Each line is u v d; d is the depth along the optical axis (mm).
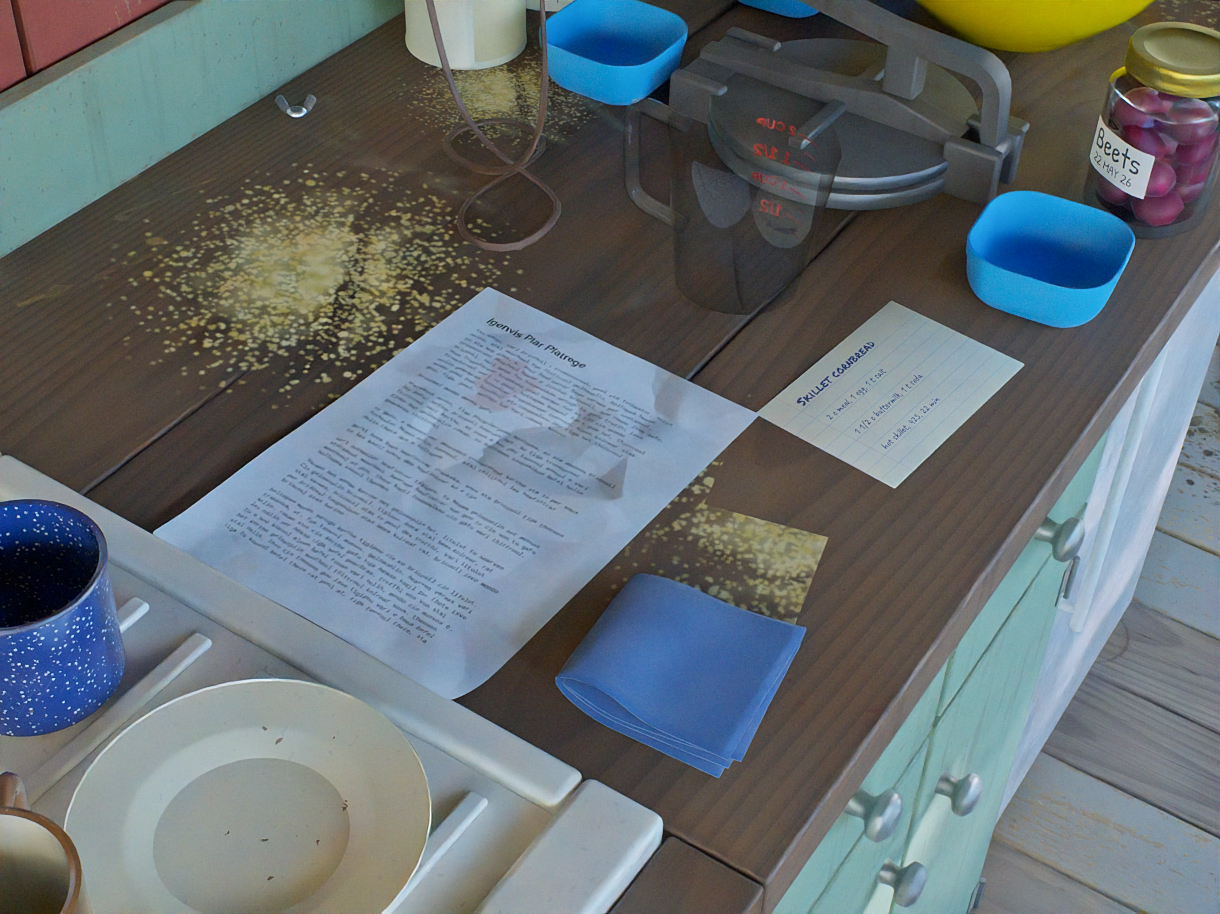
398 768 829
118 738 833
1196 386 1881
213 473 1015
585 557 974
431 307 1139
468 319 1130
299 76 1350
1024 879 1894
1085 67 1406
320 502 999
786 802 856
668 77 1340
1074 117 1347
